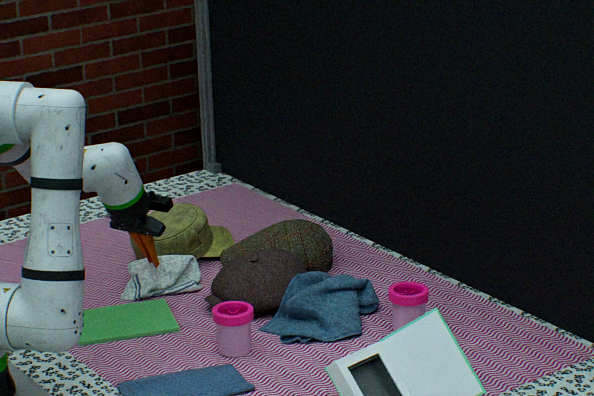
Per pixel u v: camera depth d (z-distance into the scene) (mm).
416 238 3728
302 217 4056
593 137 3151
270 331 3386
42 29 4930
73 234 2973
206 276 3699
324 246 3686
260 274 3456
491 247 3502
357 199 3895
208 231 3773
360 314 3459
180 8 5228
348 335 3338
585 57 3117
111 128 5191
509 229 3435
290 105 4049
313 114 3970
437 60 3506
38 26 4918
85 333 3388
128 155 3377
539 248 3367
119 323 3433
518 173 3367
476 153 3469
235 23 4178
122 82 5167
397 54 3623
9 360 3297
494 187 3444
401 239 3780
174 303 3554
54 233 2952
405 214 3742
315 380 3166
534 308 3427
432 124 3575
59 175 2943
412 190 3697
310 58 3922
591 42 3093
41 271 2947
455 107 3492
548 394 3082
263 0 4039
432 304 3508
